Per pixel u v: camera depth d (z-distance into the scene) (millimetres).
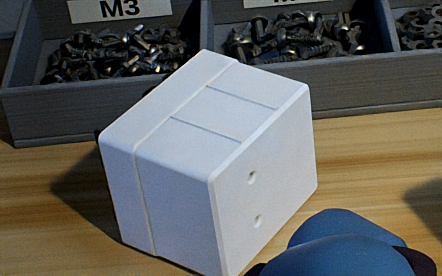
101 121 379
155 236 327
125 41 403
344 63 375
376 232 220
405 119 388
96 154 378
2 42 440
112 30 433
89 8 425
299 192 345
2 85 371
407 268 148
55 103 372
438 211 347
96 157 377
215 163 301
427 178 361
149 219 324
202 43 388
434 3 428
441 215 346
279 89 328
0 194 363
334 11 439
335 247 145
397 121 387
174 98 326
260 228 329
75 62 404
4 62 428
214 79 334
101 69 408
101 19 429
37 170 372
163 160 304
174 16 432
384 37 407
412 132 381
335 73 378
